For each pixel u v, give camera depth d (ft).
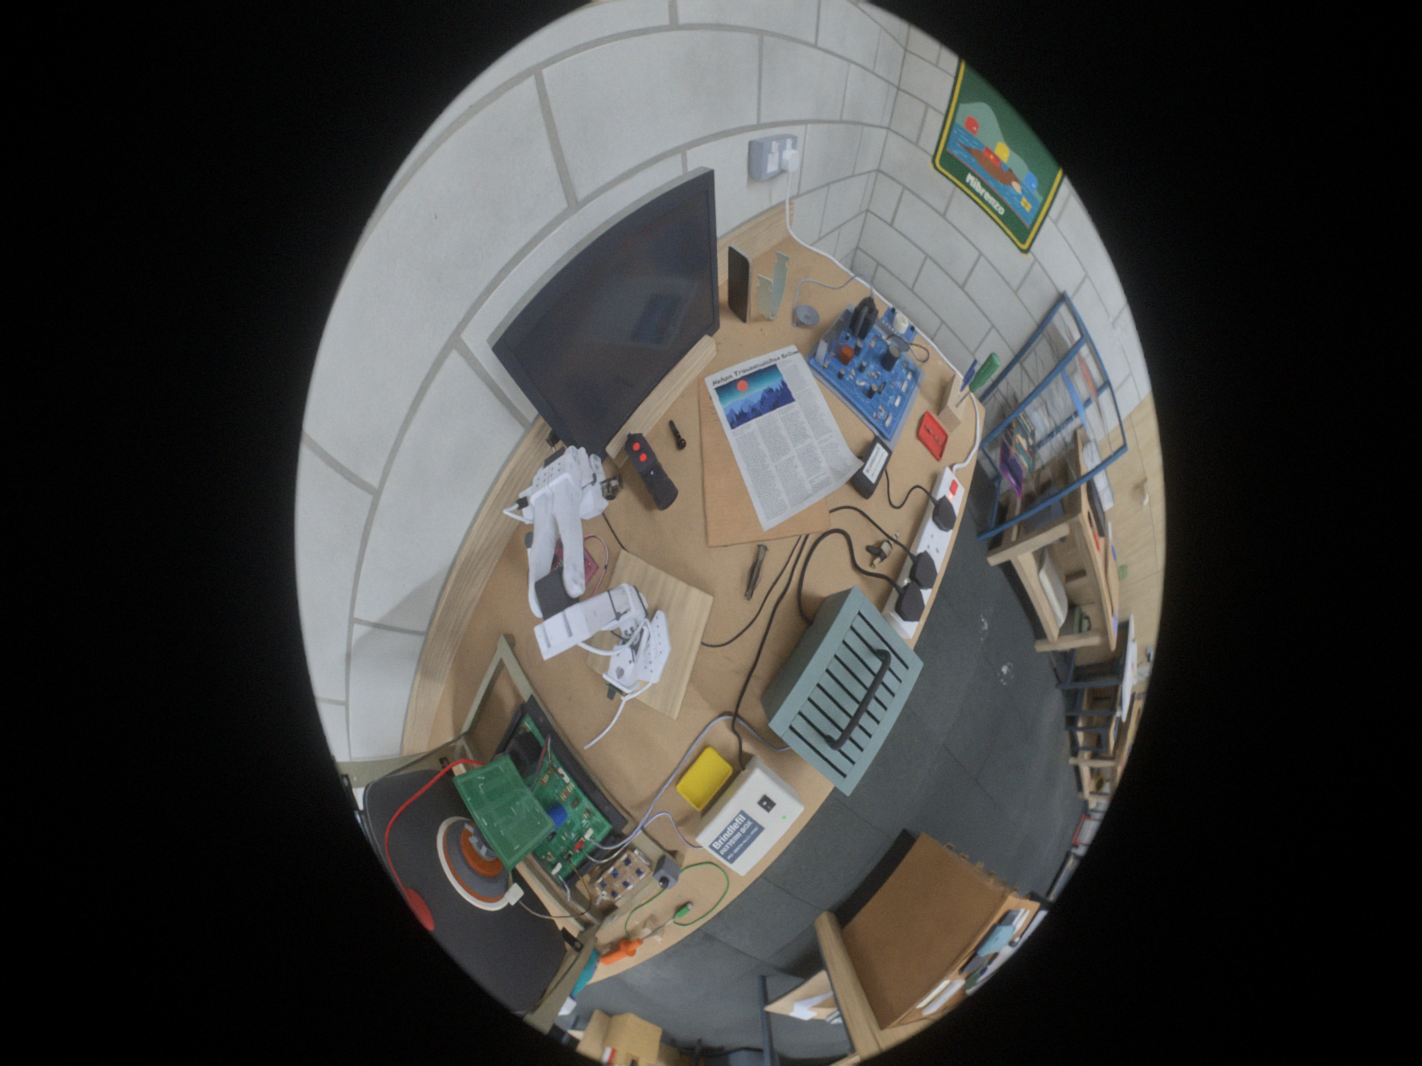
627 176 0.918
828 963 1.828
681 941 2.743
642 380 1.581
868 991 0.979
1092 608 2.503
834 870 3.128
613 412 1.525
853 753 1.000
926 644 3.928
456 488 1.081
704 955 2.645
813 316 1.929
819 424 1.752
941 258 2.822
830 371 1.817
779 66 0.704
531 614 1.515
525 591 1.544
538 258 0.866
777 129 1.217
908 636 1.395
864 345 1.883
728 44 0.466
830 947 2.102
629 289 1.100
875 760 3.567
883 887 2.524
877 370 1.834
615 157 0.783
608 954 0.868
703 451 1.708
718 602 1.544
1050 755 2.940
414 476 0.772
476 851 0.476
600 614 0.782
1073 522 1.950
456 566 1.241
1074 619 2.890
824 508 1.620
